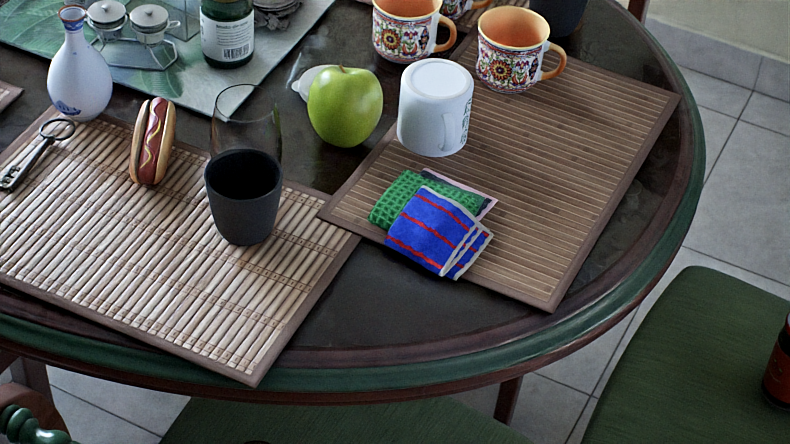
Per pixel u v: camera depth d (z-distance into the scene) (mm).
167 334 1522
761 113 3103
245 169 1631
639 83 1887
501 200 1705
